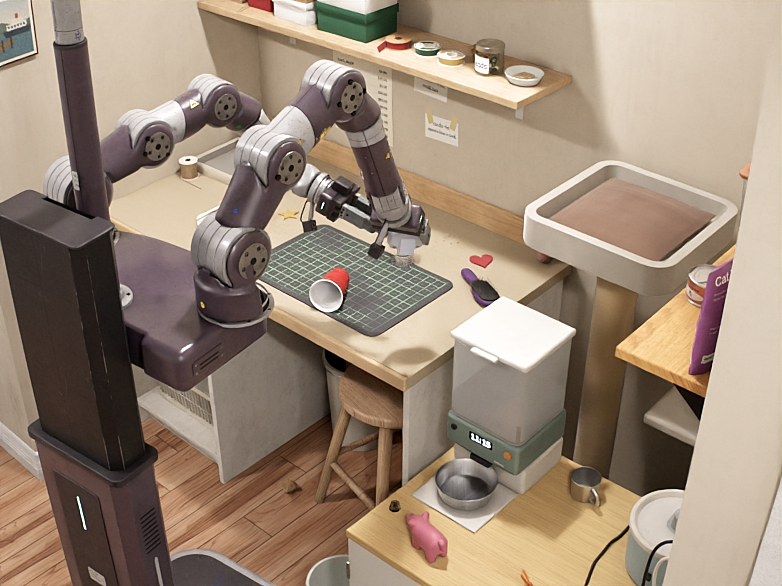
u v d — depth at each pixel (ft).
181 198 9.701
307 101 5.696
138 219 9.371
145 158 6.398
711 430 4.411
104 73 9.090
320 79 5.745
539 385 6.972
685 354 4.821
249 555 9.362
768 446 4.238
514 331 7.063
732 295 4.082
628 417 9.052
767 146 3.728
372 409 8.797
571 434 9.601
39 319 5.634
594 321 7.766
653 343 4.895
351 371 9.227
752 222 3.895
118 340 5.581
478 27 8.475
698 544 4.711
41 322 5.635
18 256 5.479
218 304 5.670
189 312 5.840
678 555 4.823
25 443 10.100
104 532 6.204
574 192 7.635
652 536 6.555
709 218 7.325
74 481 6.147
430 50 8.294
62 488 6.273
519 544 7.020
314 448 10.597
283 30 8.947
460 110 8.961
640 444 9.079
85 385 5.651
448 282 8.504
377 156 6.216
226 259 5.539
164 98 9.710
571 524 7.173
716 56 7.167
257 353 9.835
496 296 8.229
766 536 4.355
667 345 4.881
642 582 6.068
